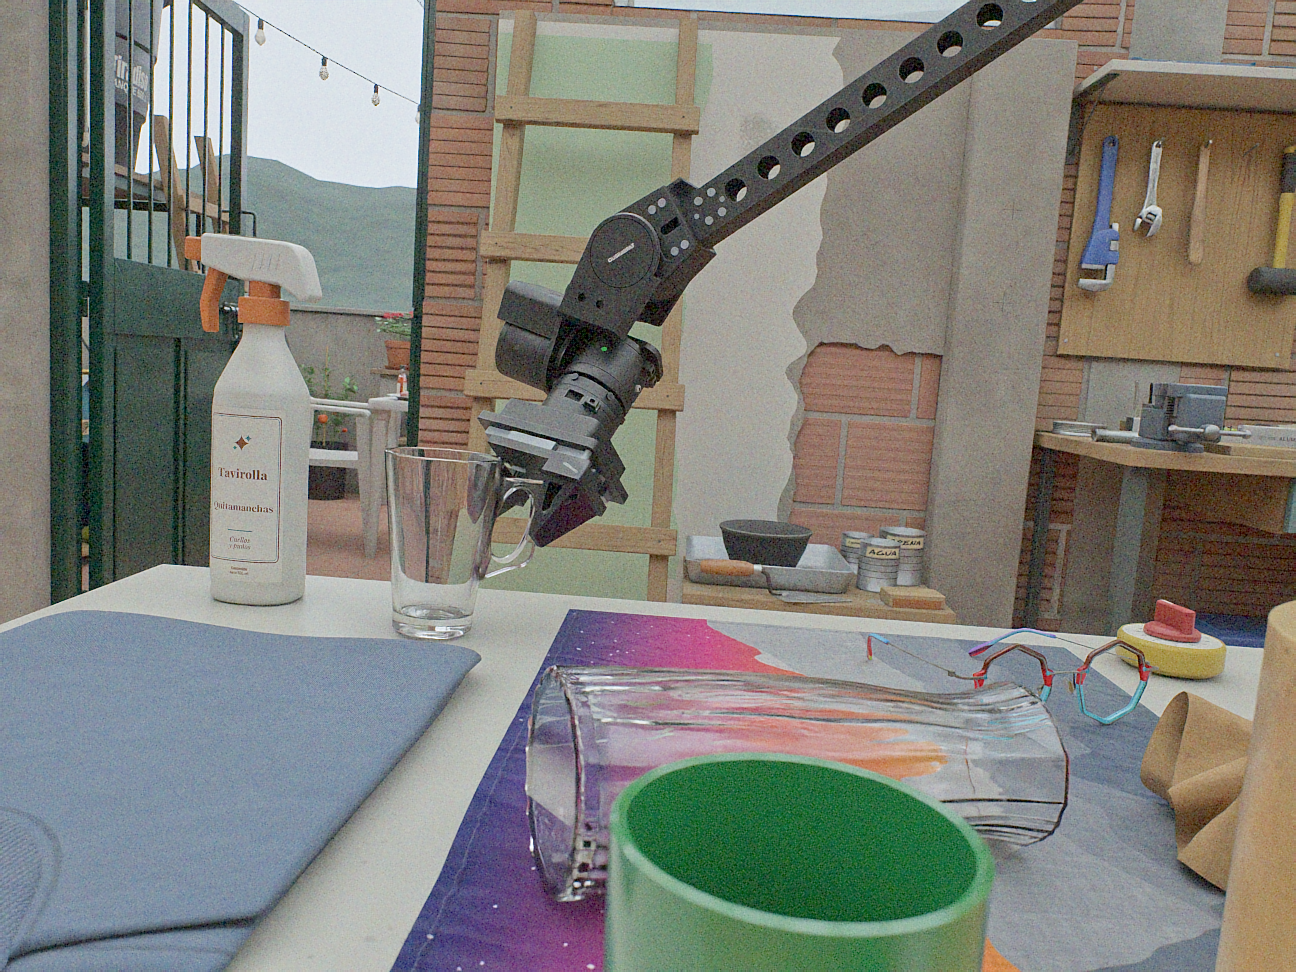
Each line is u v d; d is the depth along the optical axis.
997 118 2.133
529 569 2.363
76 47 2.395
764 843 0.256
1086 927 0.358
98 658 0.542
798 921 0.177
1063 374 2.272
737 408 2.296
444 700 0.528
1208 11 2.168
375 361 6.322
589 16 2.213
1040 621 2.338
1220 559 2.302
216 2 3.025
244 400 0.698
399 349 6.026
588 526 2.022
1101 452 1.894
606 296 0.700
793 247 2.248
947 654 0.707
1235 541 2.300
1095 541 2.313
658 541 2.014
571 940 0.329
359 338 6.310
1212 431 1.695
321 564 4.298
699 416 2.302
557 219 2.266
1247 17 2.165
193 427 3.080
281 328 0.716
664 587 2.029
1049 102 2.124
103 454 2.568
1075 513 2.307
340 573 4.152
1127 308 2.232
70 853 0.347
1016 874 0.394
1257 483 1.887
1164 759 0.452
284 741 0.444
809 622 0.778
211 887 0.323
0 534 2.439
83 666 0.529
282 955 0.312
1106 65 2.003
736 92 2.215
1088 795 0.475
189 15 2.903
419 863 0.373
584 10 2.230
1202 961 0.341
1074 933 0.354
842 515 2.325
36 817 0.372
